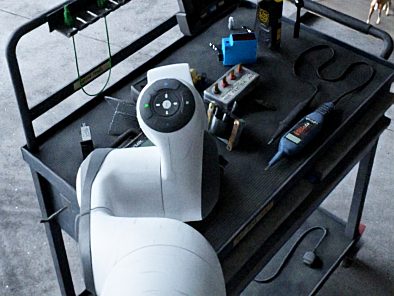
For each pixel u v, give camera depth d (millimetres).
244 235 1238
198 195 757
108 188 755
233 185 1306
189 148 756
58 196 1448
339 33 3117
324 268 1885
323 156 1413
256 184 1306
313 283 1848
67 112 2748
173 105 754
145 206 763
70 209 1355
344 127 1436
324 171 1380
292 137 1369
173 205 761
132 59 3025
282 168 1337
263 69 1600
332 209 2281
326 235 1976
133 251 543
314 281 1853
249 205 1264
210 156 779
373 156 1750
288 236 1367
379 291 2023
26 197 2385
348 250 1938
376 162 2447
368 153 1735
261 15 1615
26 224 2287
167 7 3368
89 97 2820
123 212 768
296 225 1379
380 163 2443
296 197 1325
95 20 1280
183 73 916
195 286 498
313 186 1450
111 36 3181
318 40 1686
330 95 1512
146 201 761
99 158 788
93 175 765
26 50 3119
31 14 3372
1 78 2954
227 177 1324
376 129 1585
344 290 2030
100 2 1319
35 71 2985
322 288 2039
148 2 3415
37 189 1475
